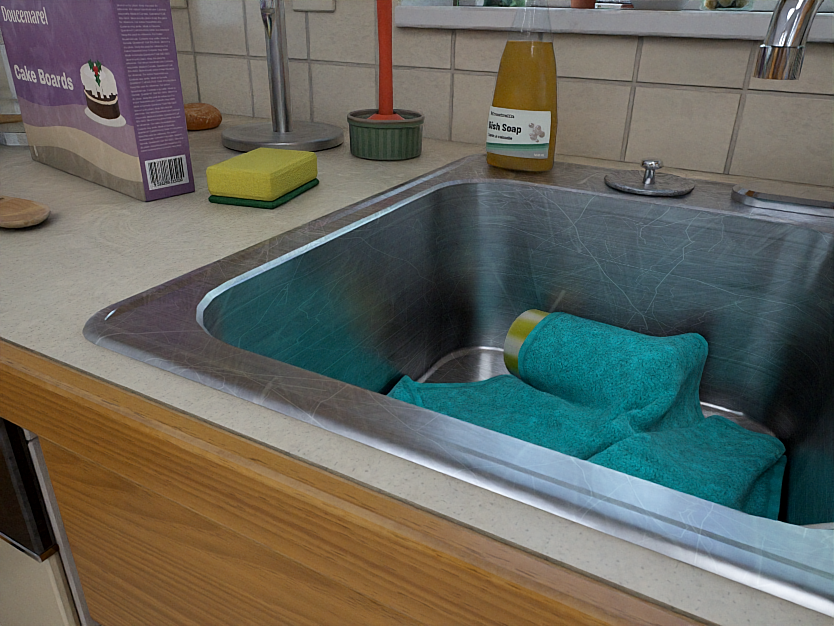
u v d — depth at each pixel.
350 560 0.234
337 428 0.265
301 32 0.886
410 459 0.250
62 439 0.310
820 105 0.632
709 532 0.215
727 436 0.548
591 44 0.712
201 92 1.014
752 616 0.189
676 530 0.214
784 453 0.552
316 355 0.493
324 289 0.488
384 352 0.585
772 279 0.558
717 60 0.660
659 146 0.717
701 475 0.484
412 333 0.627
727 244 0.567
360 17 0.835
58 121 0.623
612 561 0.207
